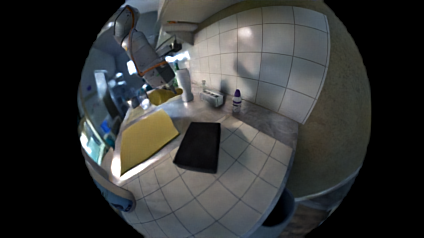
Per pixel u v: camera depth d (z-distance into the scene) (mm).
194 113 301
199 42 397
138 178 85
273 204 68
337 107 99
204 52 413
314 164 198
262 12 128
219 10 202
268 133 208
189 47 493
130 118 274
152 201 58
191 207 72
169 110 327
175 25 250
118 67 1383
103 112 596
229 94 435
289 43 144
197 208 73
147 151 150
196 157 126
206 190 102
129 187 54
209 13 222
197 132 176
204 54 421
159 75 152
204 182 115
